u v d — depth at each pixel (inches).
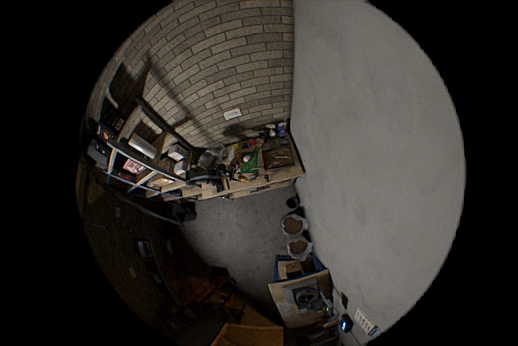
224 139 43.15
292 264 46.74
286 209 65.90
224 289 44.81
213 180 35.68
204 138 38.09
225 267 53.37
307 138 30.15
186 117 25.08
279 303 19.93
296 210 65.10
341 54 5.39
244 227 63.96
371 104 6.40
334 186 21.09
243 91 24.71
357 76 5.91
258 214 66.24
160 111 16.95
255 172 41.61
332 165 20.36
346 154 14.80
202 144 40.95
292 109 34.10
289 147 42.98
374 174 9.22
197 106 23.52
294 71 19.81
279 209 66.28
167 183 34.23
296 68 18.06
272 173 41.07
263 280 49.09
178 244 58.95
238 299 40.69
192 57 9.04
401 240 3.28
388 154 6.37
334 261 21.19
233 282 46.86
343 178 17.13
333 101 13.05
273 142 45.37
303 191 49.98
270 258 55.59
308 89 18.61
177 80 12.41
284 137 45.79
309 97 19.93
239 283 48.09
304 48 10.42
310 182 37.40
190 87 16.61
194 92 18.70
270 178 40.53
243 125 38.77
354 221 14.20
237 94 25.13
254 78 21.32
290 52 14.35
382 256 5.44
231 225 64.78
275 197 68.93
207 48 8.70
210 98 23.05
